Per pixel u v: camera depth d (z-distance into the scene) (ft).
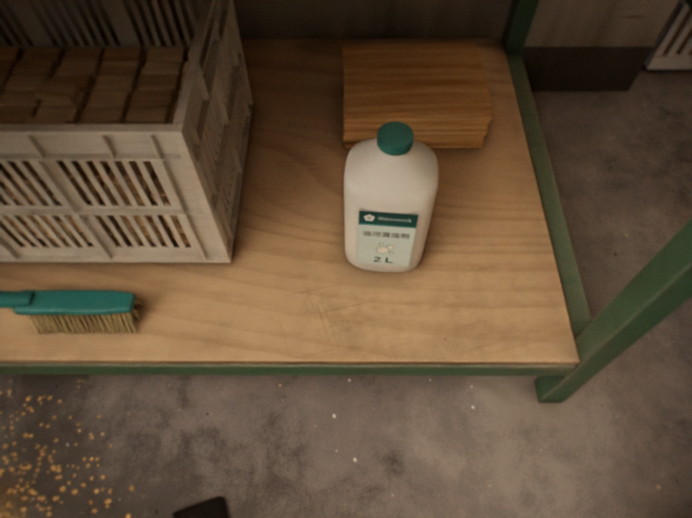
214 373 2.522
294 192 2.927
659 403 2.924
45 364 2.446
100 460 2.779
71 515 2.641
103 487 2.709
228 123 2.618
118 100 2.623
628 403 2.925
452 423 2.872
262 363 2.437
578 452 2.788
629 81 4.175
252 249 2.729
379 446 2.810
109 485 2.714
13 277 2.648
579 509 2.644
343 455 2.786
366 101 2.920
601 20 3.723
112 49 2.833
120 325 2.505
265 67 3.487
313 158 3.060
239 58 2.892
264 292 2.595
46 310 2.337
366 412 2.906
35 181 2.153
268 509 2.651
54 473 2.746
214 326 2.500
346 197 2.248
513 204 2.875
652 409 2.906
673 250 1.707
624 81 4.175
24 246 2.594
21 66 2.763
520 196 2.904
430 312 2.533
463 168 3.013
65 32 2.808
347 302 2.564
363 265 2.613
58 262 2.693
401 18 3.718
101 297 2.364
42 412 2.915
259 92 3.359
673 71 4.392
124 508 2.657
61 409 2.923
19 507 2.662
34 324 2.457
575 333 2.514
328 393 2.963
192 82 2.003
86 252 2.628
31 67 2.759
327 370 2.477
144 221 2.394
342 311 2.538
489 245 2.735
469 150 3.087
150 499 2.678
